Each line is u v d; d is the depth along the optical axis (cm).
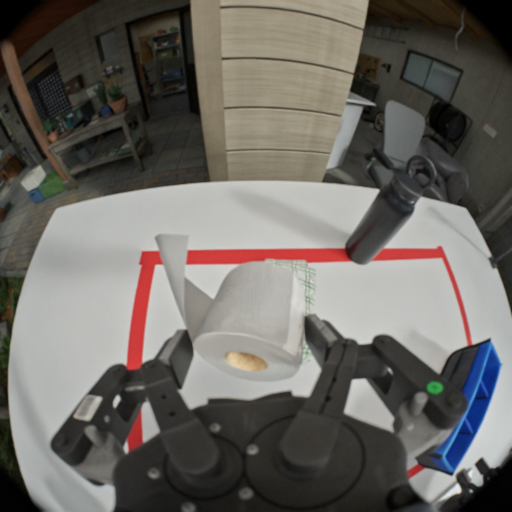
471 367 17.5
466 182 97.4
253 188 51.5
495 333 26.7
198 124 251.8
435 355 28.2
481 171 116.0
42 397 19.7
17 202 189.0
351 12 17.3
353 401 25.9
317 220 46.4
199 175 181.9
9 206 179.4
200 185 52.1
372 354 7.1
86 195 174.6
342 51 28.7
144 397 6.9
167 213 46.8
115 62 163.1
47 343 27.2
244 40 28.0
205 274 38.7
